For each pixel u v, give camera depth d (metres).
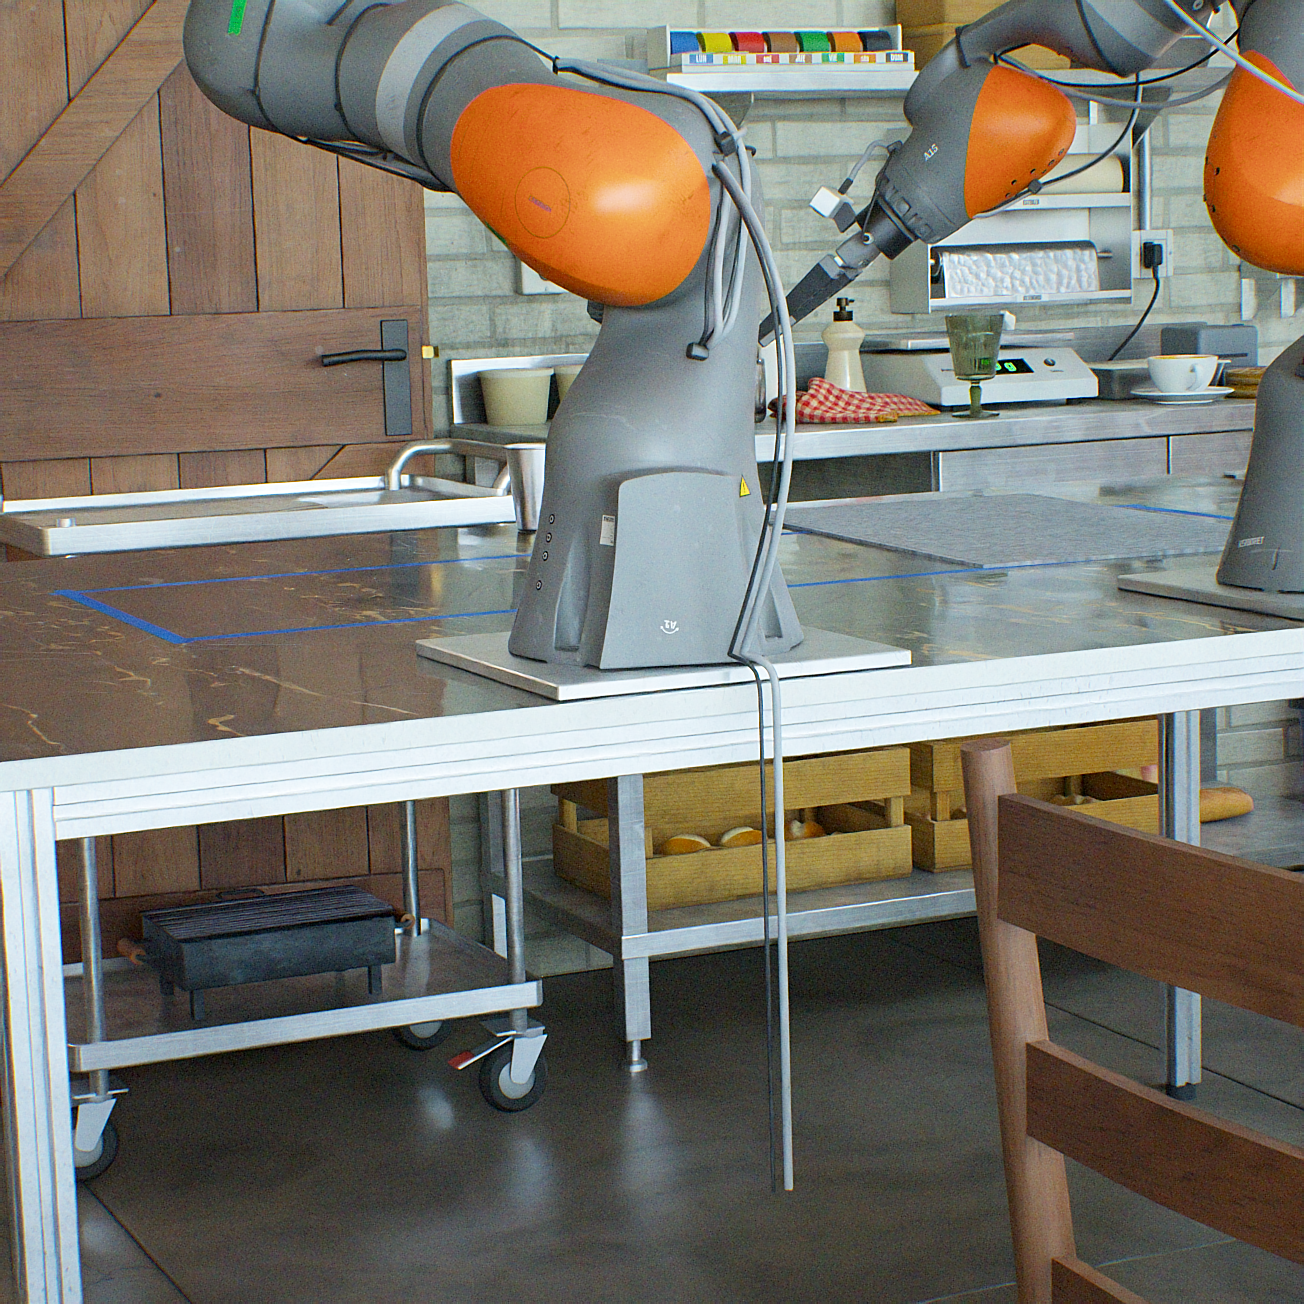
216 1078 4.354
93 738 2.178
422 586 3.034
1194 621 2.606
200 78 2.589
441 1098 4.220
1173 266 5.218
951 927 5.130
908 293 4.935
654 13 4.758
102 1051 3.846
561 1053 4.428
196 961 3.989
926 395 4.618
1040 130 3.038
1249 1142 1.447
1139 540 3.211
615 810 4.268
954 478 4.418
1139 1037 4.417
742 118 4.634
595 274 2.331
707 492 2.327
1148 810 4.772
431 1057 4.429
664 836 4.773
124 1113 4.195
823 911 4.415
